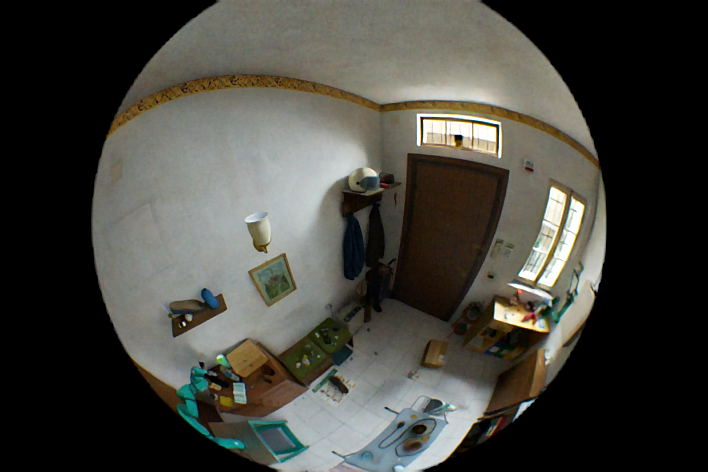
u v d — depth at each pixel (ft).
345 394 3.409
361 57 1.717
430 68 1.743
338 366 4.574
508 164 2.729
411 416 1.251
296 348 4.241
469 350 4.045
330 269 4.964
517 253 3.127
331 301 5.460
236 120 1.882
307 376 3.294
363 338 5.790
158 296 1.138
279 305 3.652
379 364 4.562
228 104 1.634
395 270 7.084
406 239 6.080
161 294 1.210
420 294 6.475
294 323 4.236
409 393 3.134
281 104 2.386
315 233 4.096
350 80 2.729
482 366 3.011
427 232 5.374
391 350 5.097
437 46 1.006
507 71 0.685
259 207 2.764
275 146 2.648
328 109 3.257
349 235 4.789
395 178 5.540
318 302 4.915
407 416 1.283
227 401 1.106
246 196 2.500
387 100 4.157
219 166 1.949
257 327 3.166
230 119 1.791
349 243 4.820
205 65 0.729
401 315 6.723
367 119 4.424
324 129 3.384
